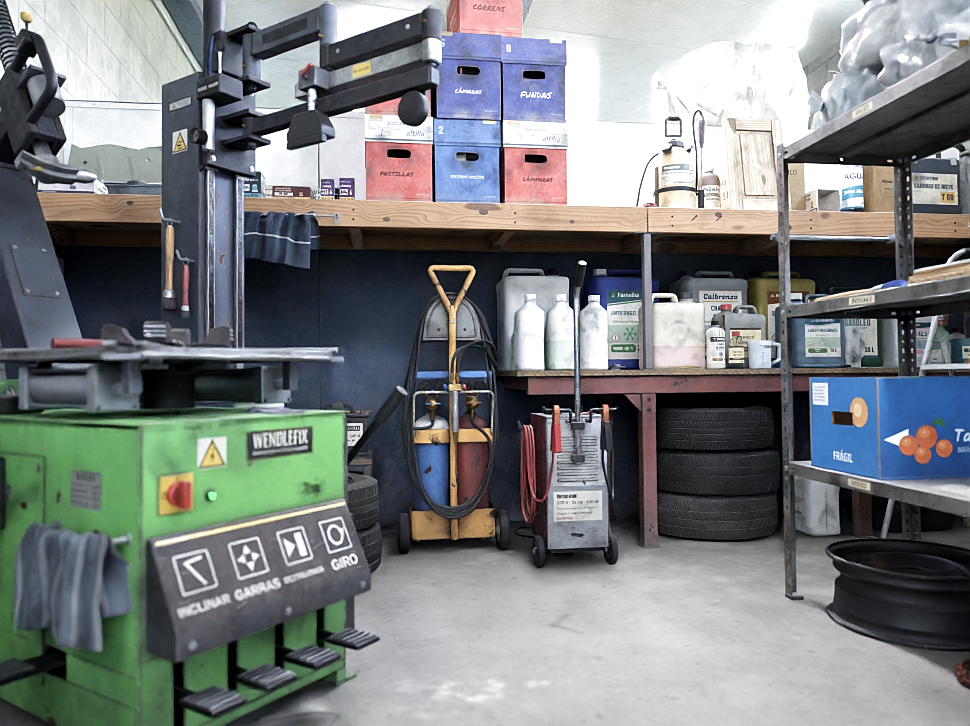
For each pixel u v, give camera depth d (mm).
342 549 1497
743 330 2969
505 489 3308
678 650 1744
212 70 2089
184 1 4470
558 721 1394
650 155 3447
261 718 1417
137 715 1181
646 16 4494
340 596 1452
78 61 3236
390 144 2710
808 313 2032
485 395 3306
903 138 2073
